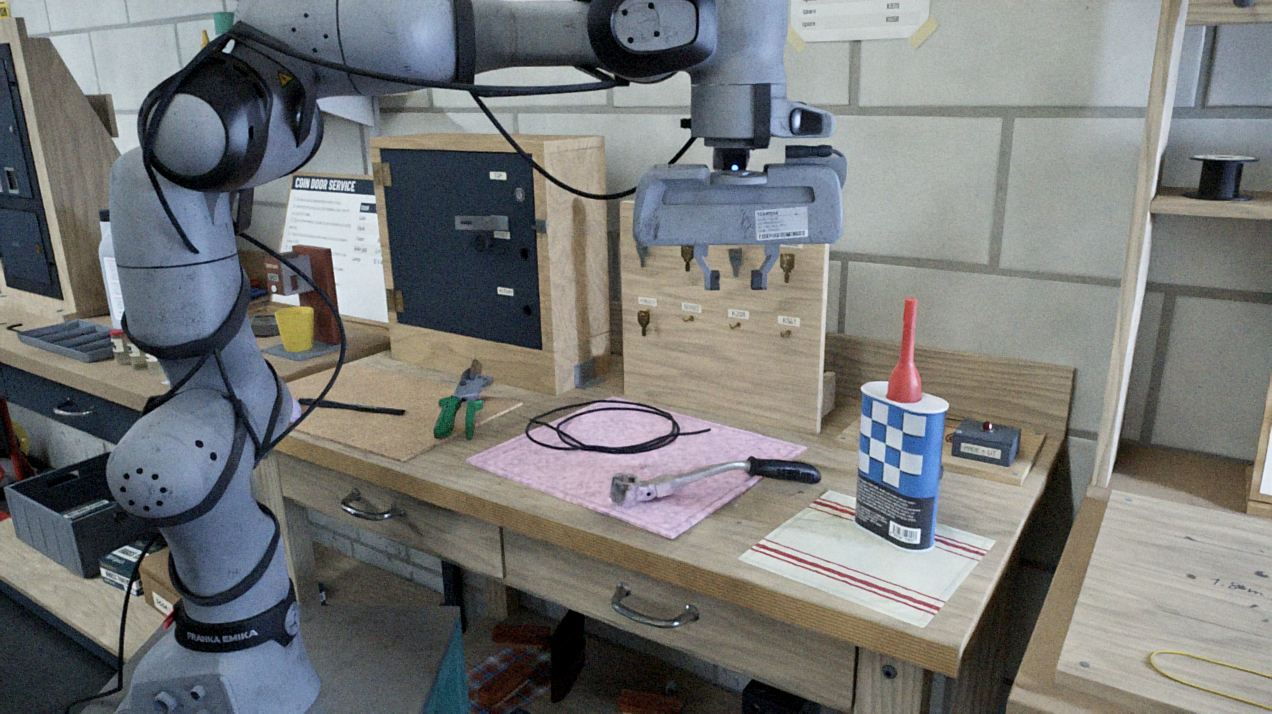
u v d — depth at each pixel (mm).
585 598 1107
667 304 1356
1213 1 891
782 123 780
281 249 2048
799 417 1279
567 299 1440
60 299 2030
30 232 2020
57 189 1935
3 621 2414
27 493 2489
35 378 1817
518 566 1163
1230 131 1069
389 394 1464
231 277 865
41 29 2593
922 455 916
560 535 1044
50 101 1896
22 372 1847
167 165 739
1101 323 1206
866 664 901
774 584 899
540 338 1441
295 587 1502
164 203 780
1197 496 1066
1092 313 1209
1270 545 916
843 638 860
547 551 1124
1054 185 1194
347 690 1036
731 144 792
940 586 887
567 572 1113
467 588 2147
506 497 1101
